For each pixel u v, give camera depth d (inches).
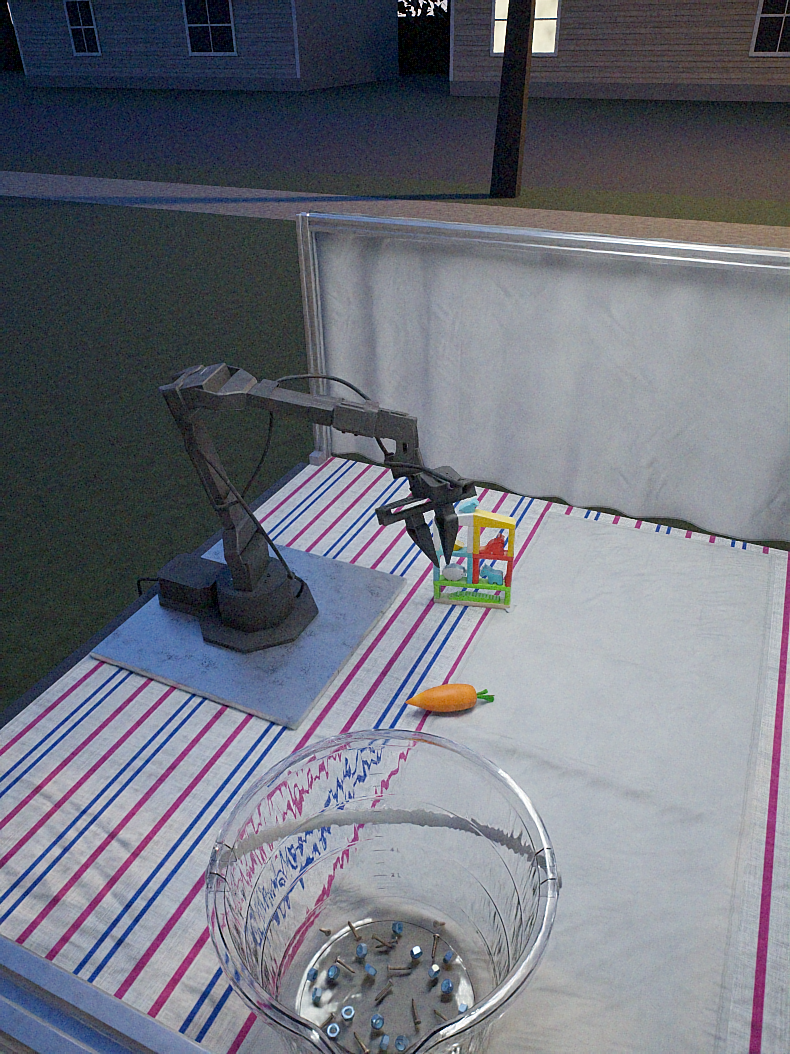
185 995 33.94
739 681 49.53
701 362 58.01
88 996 12.39
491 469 70.67
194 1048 11.74
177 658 51.21
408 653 52.19
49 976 12.66
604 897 37.44
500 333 63.60
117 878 38.65
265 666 50.45
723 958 34.93
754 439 58.85
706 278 54.68
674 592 57.32
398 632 54.01
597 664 50.75
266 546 53.66
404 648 52.61
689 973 34.40
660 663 51.01
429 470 41.97
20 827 41.20
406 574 59.69
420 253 63.04
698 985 33.97
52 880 38.61
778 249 52.30
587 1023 32.74
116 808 42.12
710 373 58.42
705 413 60.20
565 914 36.75
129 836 40.65
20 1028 12.01
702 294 55.31
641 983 34.07
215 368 46.35
